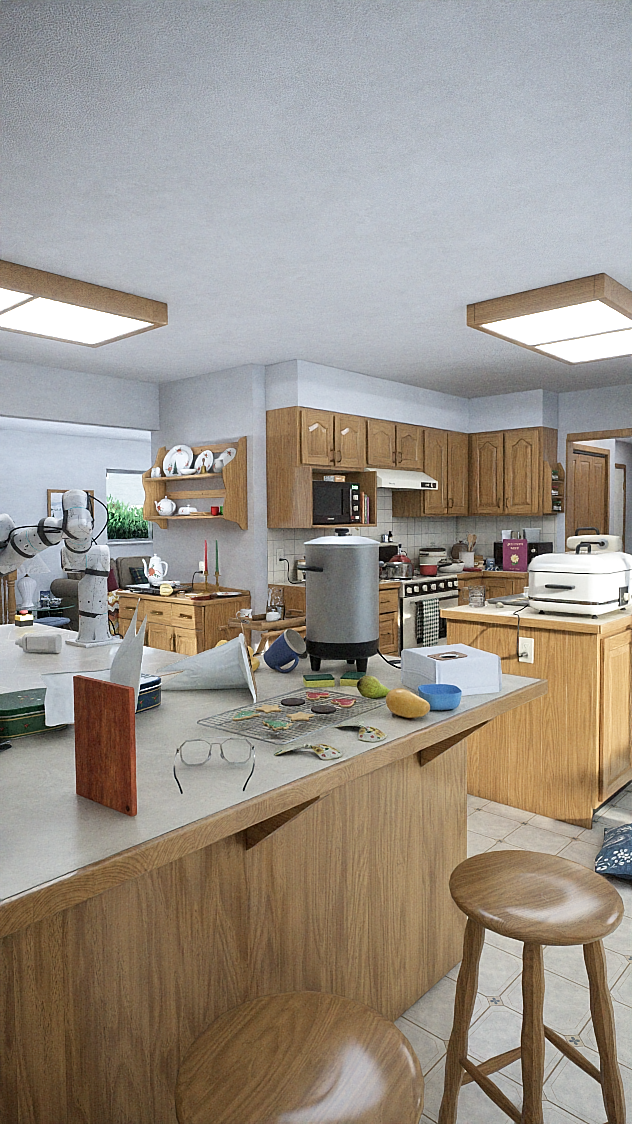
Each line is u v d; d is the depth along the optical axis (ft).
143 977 4.283
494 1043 6.029
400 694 5.344
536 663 10.537
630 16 4.886
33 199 7.600
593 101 5.887
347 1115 2.905
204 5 4.746
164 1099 4.425
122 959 4.169
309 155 6.726
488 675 6.067
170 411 17.841
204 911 4.625
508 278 10.264
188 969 4.539
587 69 5.463
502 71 5.479
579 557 10.430
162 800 3.826
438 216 8.120
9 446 27.136
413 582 16.960
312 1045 3.301
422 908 6.579
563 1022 6.272
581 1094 5.491
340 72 5.474
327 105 5.911
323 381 15.989
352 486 16.370
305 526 15.390
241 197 7.595
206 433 16.916
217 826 3.609
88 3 4.718
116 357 15.071
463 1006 4.789
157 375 17.004
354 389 16.820
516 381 18.158
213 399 16.688
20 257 9.277
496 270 9.924
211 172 7.040
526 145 6.578
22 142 6.450
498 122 6.189
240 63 5.355
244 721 5.108
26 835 3.416
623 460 33.569
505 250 9.179
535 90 5.727
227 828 3.659
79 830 3.466
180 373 16.792
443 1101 4.905
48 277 9.823
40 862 3.146
